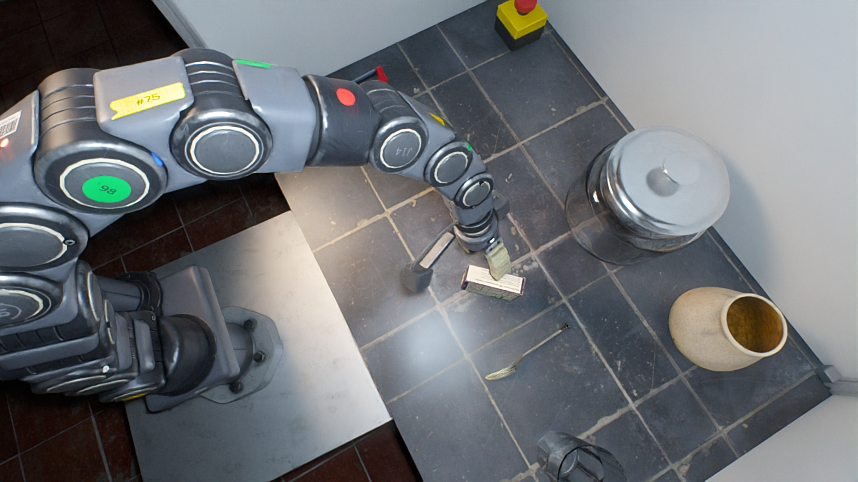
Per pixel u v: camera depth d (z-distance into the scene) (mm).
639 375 596
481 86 740
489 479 562
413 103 281
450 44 767
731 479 531
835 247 497
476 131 714
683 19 531
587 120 716
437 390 596
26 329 245
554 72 745
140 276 569
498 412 586
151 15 1764
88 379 341
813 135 459
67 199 185
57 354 282
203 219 1493
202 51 207
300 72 715
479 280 567
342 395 699
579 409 585
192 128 185
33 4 1796
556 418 582
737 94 515
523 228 663
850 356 549
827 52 411
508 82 741
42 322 246
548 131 711
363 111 239
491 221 418
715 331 525
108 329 316
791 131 478
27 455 1283
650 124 670
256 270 765
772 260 586
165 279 575
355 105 236
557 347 609
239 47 611
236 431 687
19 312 221
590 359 603
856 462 449
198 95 189
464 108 728
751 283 629
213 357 541
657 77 612
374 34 724
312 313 740
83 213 199
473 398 592
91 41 1732
